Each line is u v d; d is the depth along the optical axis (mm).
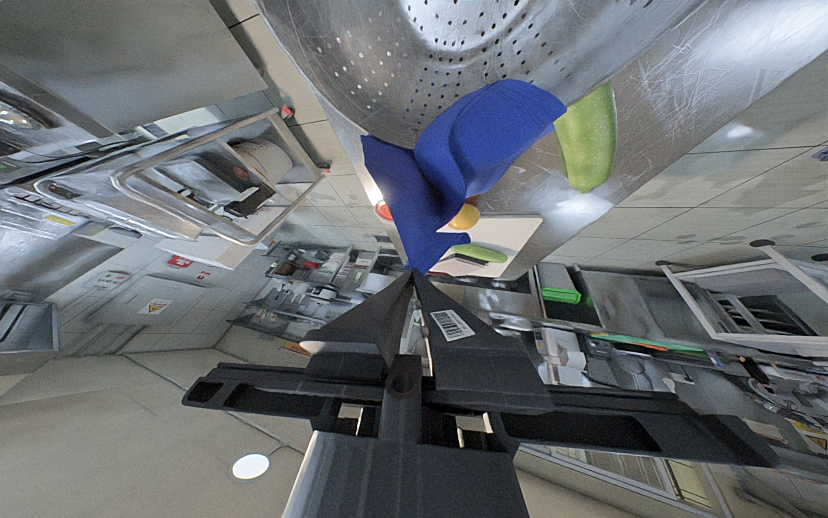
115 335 1792
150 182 545
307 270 3210
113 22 445
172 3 525
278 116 899
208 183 945
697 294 1439
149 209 702
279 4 129
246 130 935
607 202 320
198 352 2312
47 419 953
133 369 1600
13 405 990
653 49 163
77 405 1084
